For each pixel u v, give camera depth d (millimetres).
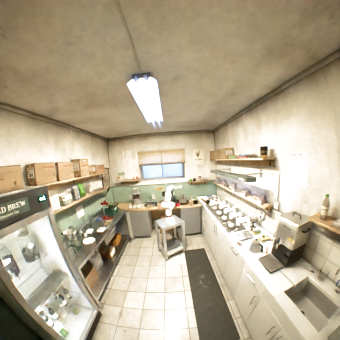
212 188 3394
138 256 2305
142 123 2298
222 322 840
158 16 357
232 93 1236
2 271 223
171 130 3071
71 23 259
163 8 309
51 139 1308
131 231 2946
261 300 620
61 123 1457
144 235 2968
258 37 413
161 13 339
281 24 259
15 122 697
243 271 1014
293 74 636
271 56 538
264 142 1391
